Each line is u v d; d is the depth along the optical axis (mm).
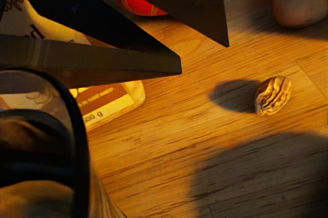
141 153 184
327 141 138
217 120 176
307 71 173
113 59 92
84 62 82
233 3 265
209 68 215
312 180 129
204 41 242
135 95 207
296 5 182
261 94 156
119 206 163
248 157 150
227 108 180
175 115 195
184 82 216
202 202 144
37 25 152
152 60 107
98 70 86
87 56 84
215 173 152
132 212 157
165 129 190
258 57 200
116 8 383
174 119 193
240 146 157
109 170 186
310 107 155
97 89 193
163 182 162
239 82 191
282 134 151
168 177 163
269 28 217
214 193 145
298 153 141
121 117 219
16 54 68
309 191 126
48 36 158
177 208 147
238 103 179
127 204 162
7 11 143
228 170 150
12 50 68
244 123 166
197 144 170
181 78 221
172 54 118
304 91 164
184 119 189
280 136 151
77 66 80
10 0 140
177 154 171
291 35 202
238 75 196
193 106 194
